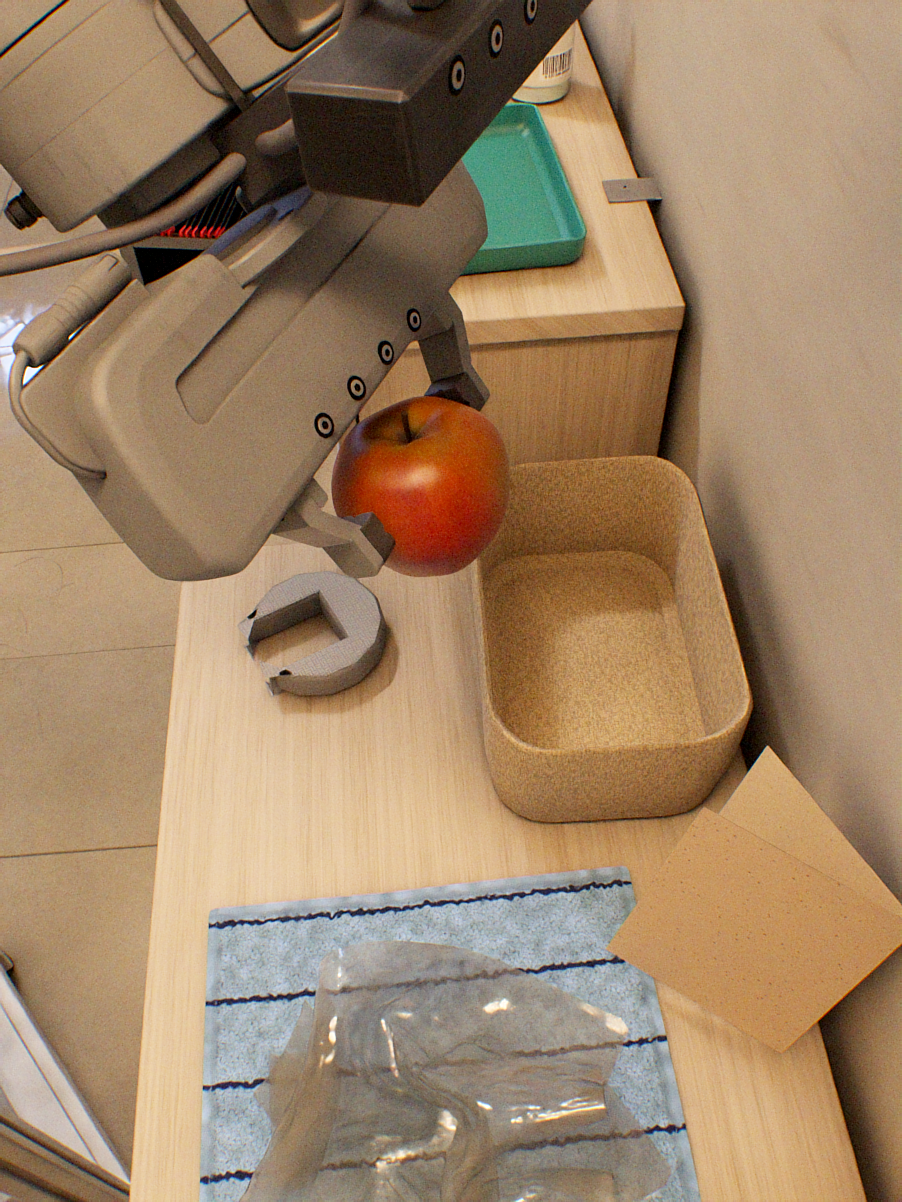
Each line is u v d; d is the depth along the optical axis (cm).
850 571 50.8
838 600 52.6
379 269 36.8
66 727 165.5
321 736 68.7
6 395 215.5
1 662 173.7
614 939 57.1
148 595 181.6
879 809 49.5
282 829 64.7
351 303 35.7
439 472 37.0
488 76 23.8
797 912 49.2
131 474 29.6
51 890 148.7
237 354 32.4
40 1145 85.6
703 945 53.8
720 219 65.9
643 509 72.6
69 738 164.2
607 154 84.0
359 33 22.9
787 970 51.8
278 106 28.3
